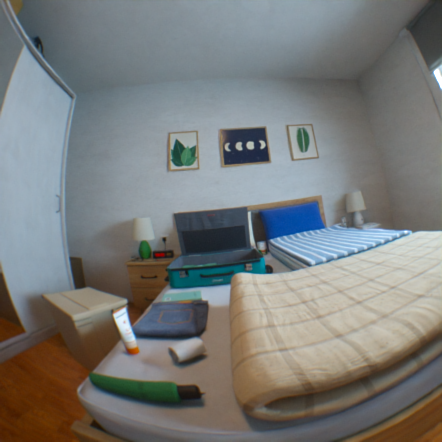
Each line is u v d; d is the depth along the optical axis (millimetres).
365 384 198
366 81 2883
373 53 2474
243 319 436
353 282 586
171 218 2002
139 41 1732
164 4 1438
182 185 2130
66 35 1313
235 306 535
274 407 174
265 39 2075
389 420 127
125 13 1390
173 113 2340
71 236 1640
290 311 468
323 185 2459
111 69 1965
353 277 629
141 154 2122
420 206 2072
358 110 2903
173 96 2400
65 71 1714
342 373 207
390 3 1699
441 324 247
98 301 749
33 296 572
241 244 1424
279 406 178
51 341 430
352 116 2847
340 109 2838
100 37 1519
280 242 1641
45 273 843
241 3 1605
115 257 1726
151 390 176
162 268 1518
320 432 129
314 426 142
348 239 1283
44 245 955
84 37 1437
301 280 702
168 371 296
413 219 2165
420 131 2059
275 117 2593
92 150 1990
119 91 2265
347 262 812
